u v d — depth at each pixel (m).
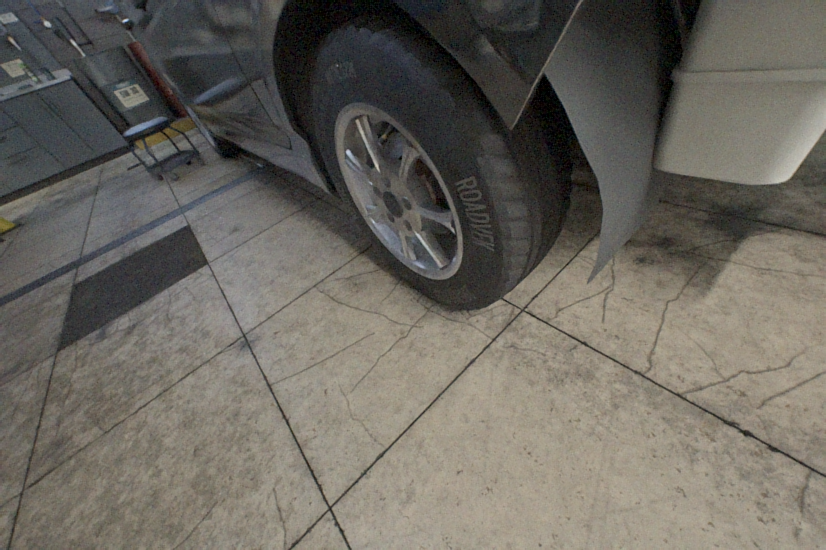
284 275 1.114
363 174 0.688
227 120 1.475
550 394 0.595
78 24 3.729
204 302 1.117
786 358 0.541
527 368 0.644
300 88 0.740
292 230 1.350
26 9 3.460
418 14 0.306
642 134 0.378
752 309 0.616
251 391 0.778
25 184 3.604
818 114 0.291
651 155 0.409
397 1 0.314
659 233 0.819
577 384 0.596
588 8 0.321
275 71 0.608
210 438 0.710
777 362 0.540
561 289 0.767
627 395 0.561
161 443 0.733
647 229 0.839
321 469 0.601
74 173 3.856
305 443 0.646
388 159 0.606
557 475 0.503
